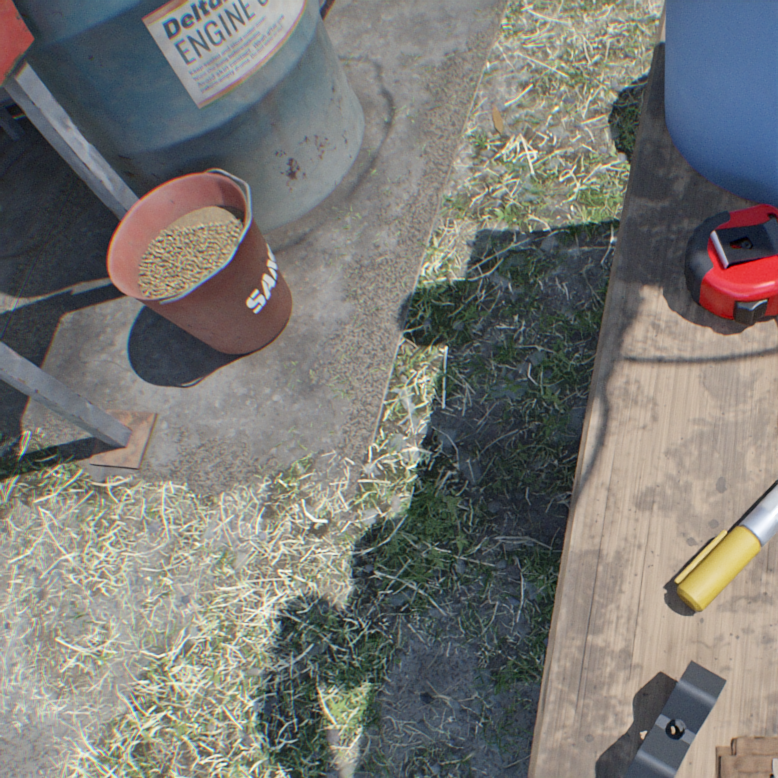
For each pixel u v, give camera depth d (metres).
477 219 1.406
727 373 0.394
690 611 0.361
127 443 1.246
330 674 1.175
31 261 1.359
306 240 1.378
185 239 1.150
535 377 1.321
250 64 1.061
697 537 0.370
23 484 1.229
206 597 1.197
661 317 0.401
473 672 1.186
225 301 1.136
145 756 1.126
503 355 1.330
